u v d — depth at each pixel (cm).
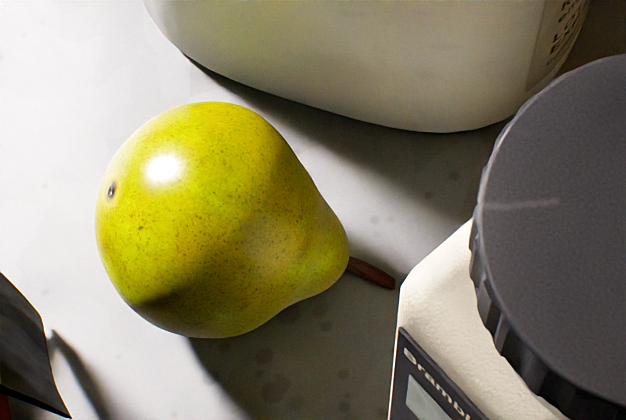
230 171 47.2
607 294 31.9
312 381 52.0
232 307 47.9
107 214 48.5
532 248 32.3
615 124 33.2
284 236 47.8
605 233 32.4
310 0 47.8
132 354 52.4
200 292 47.4
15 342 49.6
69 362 52.3
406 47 48.8
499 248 32.3
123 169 48.4
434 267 37.5
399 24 47.5
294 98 54.4
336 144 54.8
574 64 55.7
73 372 52.2
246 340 52.5
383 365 52.1
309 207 48.7
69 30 56.5
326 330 52.6
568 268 32.1
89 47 56.3
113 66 56.0
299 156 54.7
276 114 55.3
